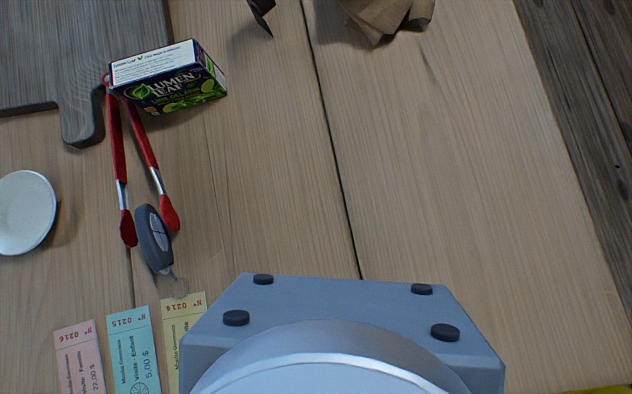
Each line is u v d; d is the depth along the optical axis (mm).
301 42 428
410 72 401
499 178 367
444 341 87
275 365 66
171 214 394
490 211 363
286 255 387
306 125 409
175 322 391
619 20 1287
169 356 384
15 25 474
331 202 389
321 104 412
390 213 378
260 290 115
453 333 87
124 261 414
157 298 400
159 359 388
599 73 1270
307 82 418
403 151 387
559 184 358
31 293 425
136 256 413
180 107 430
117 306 406
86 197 436
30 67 458
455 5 407
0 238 429
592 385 324
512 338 340
